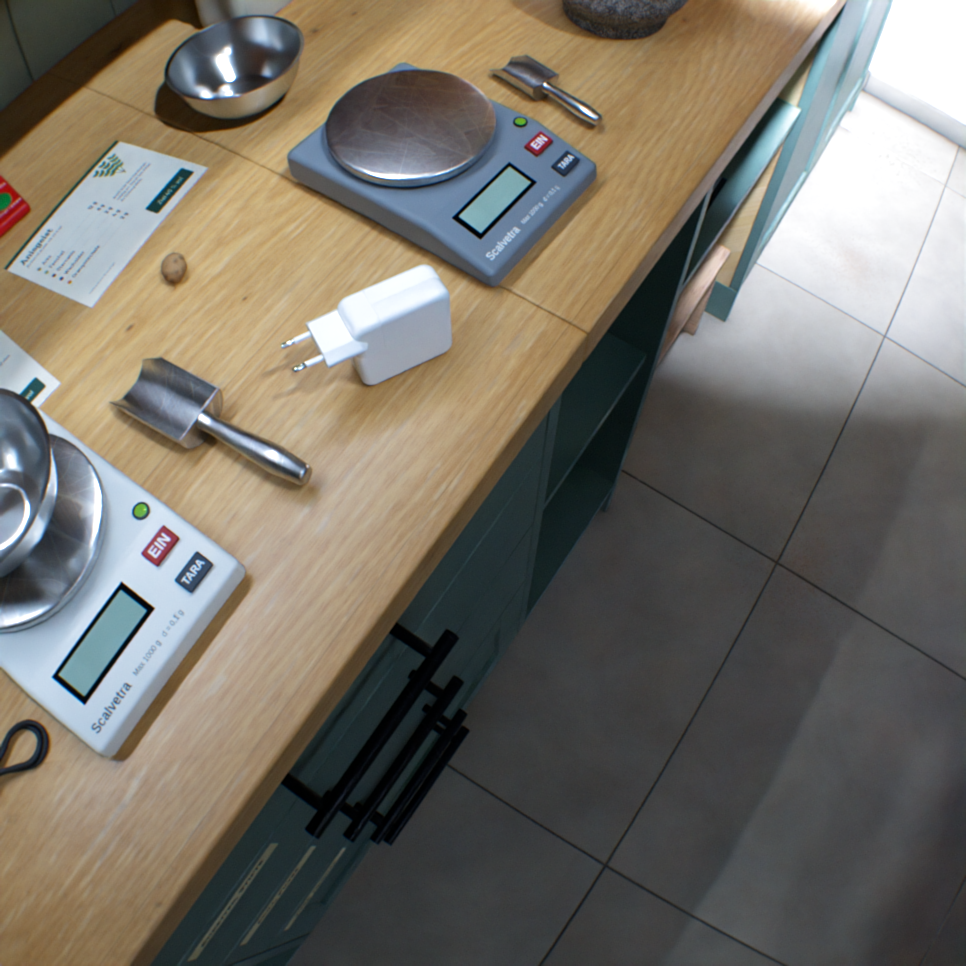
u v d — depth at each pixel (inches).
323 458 19.66
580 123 24.72
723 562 56.54
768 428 61.04
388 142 21.69
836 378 63.15
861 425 61.43
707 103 25.42
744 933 46.20
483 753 50.87
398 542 18.84
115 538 17.29
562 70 25.85
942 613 55.18
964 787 49.86
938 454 60.60
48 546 16.61
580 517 52.58
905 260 68.85
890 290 67.25
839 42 44.77
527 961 45.49
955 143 76.77
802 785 50.20
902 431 61.34
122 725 16.20
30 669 15.97
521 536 33.27
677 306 54.31
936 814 49.14
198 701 17.16
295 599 18.21
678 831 49.00
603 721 51.88
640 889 47.47
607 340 40.66
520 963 45.43
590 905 47.03
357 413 20.19
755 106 25.54
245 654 17.65
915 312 66.36
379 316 18.40
